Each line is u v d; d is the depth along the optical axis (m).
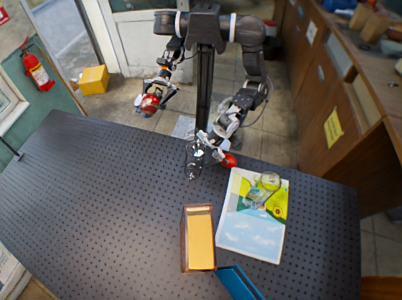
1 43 1.133
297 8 1.213
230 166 0.660
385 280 0.216
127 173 0.841
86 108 2.376
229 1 3.183
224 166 0.697
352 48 0.522
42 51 1.380
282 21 1.759
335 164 0.607
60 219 0.810
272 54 1.730
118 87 2.422
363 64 0.455
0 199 0.994
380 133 0.376
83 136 1.068
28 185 0.988
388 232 0.539
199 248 0.405
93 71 2.477
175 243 0.601
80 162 0.966
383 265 0.478
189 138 1.064
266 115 1.462
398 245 0.475
